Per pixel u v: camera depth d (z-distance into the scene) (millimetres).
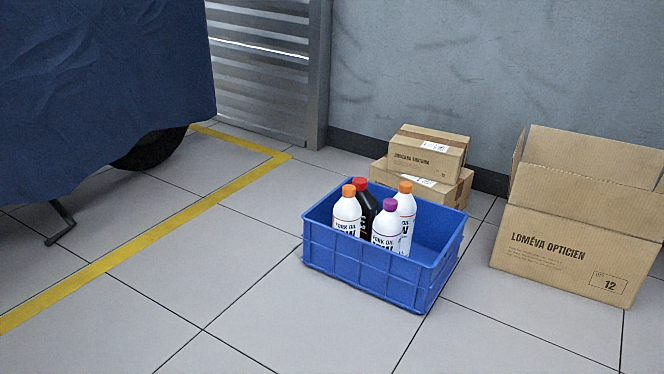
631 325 1207
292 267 1350
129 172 1797
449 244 1196
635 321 1220
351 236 1208
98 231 1460
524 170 1196
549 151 1429
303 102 1967
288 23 1851
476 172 1761
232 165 1883
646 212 1111
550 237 1258
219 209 1598
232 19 1994
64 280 1261
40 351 1057
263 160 1934
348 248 1236
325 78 1905
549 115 1536
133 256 1362
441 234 1400
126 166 1709
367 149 1984
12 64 1137
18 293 1212
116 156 1447
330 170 1885
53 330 1111
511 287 1316
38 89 1208
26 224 1476
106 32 1321
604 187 1125
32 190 1245
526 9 1441
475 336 1152
